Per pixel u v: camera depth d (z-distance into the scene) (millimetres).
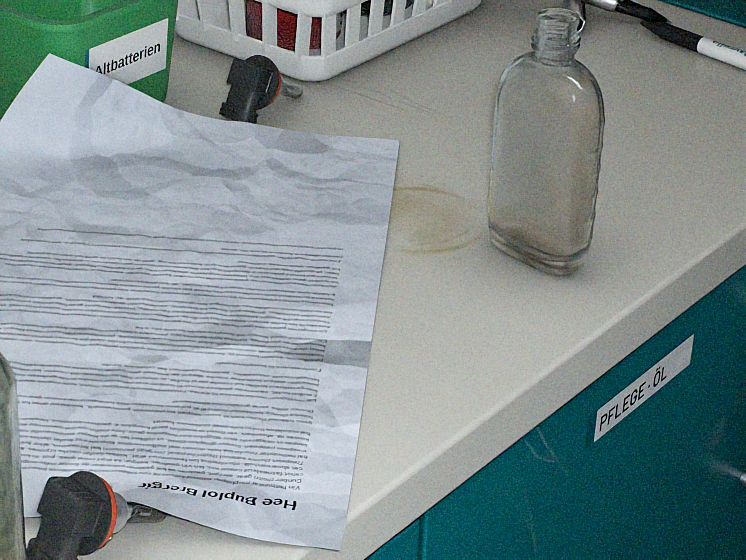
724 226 997
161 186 1012
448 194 1018
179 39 1196
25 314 890
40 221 971
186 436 806
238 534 742
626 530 1053
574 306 917
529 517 941
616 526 1039
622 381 979
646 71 1178
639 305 924
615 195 1024
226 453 796
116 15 1022
